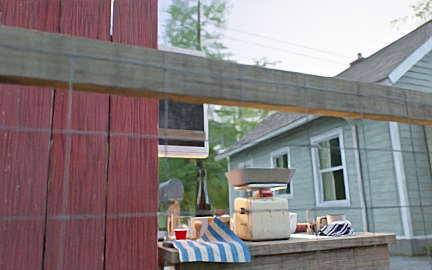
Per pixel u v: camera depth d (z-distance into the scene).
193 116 1.663
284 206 1.210
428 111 0.866
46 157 0.820
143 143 0.919
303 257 1.125
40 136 0.825
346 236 1.256
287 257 1.102
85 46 0.559
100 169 0.862
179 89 0.608
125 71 0.576
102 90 0.575
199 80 0.628
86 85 0.551
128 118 0.917
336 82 0.761
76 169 0.841
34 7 0.883
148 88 0.586
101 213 0.842
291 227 1.495
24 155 0.803
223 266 1.013
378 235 1.248
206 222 1.333
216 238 1.123
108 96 0.910
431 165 6.640
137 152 0.907
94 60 0.559
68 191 0.823
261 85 0.680
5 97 0.813
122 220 0.857
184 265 0.969
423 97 0.870
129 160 0.895
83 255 0.807
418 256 5.945
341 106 0.752
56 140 0.837
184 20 28.099
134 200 0.879
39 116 0.833
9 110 0.810
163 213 0.517
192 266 0.977
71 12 0.918
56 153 0.831
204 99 0.635
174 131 1.585
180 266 0.965
